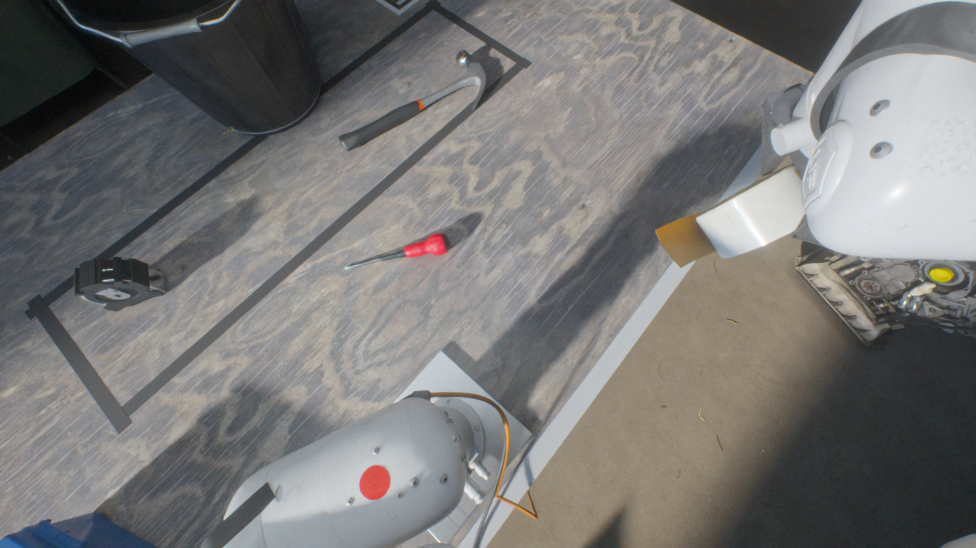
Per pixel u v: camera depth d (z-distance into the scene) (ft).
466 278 2.092
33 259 2.161
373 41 2.749
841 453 4.183
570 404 1.862
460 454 0.909
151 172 2.364
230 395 1.885
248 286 2.089
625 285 2.067
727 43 2.703
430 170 2.347
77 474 1.767
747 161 2.345
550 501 4.050
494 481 1.710
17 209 2.280
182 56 1.774
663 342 4.637
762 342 4.624
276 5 1.896
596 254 2.134
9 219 2.256
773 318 4.728
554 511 4.017
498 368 1.918
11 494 1.741
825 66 0.674
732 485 4.085
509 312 2.020
